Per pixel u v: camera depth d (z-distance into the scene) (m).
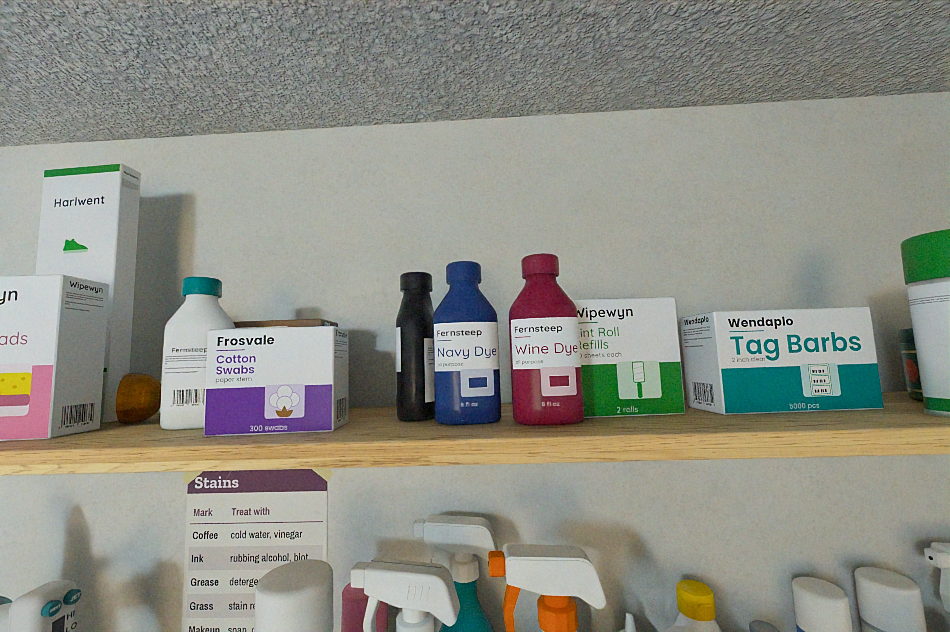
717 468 0.513
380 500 0.527
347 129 0.586
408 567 0.363
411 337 0.393
